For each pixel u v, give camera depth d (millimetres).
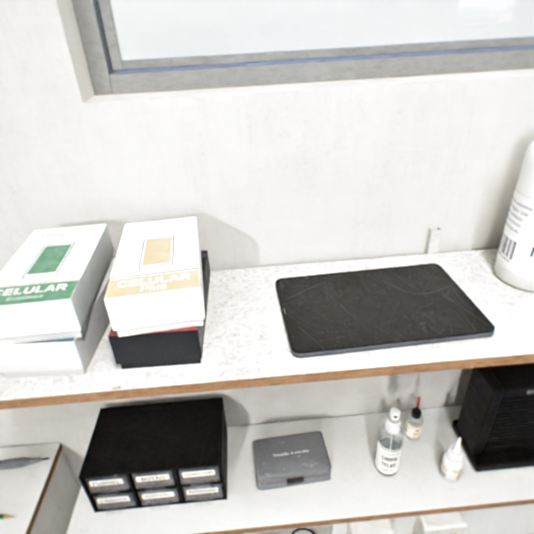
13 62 500
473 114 571
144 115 541
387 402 857
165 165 576
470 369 825
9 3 470
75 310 434
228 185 597
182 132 555
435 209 640
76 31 527
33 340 447
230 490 743
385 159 594
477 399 719
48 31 486
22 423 811
